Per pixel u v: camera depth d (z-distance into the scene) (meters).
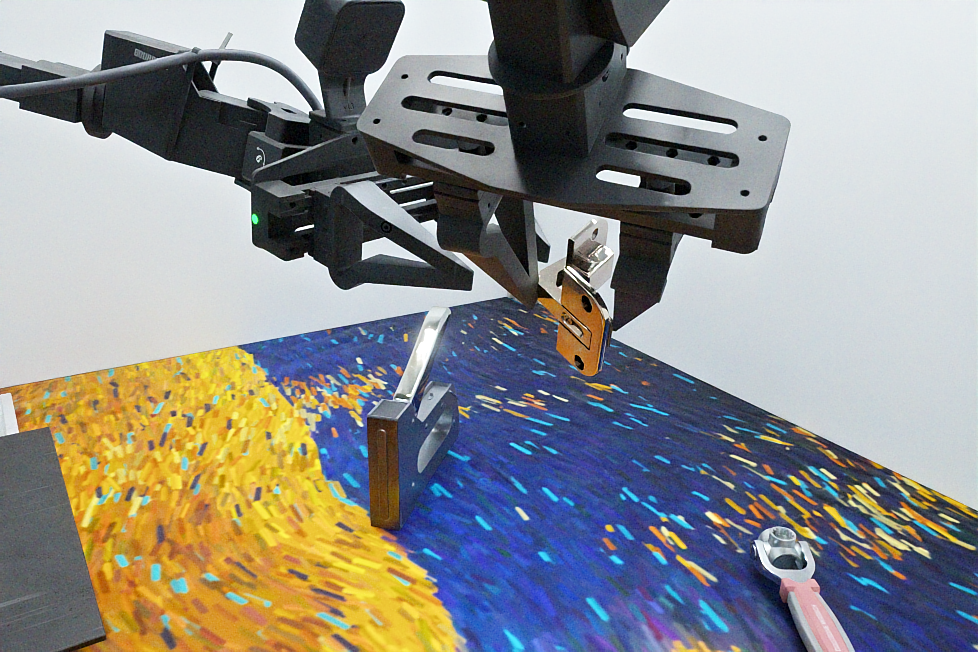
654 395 1.073
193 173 1.095
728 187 0.255
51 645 0.567
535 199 0.267
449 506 0.810
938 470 0.852
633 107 0.282
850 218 0.887
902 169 0.828
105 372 1.102
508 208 0.348
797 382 0.986
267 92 1.115
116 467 0.867
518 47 0.241
